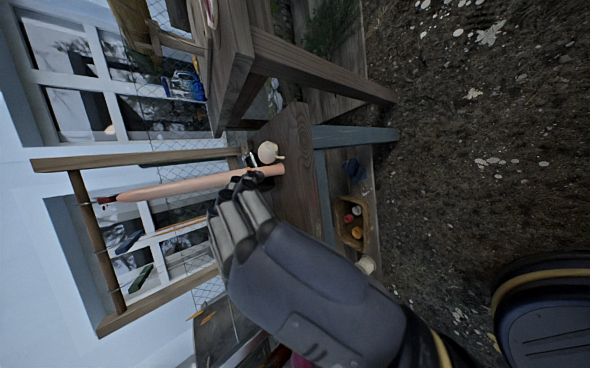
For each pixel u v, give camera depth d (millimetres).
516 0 420
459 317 669
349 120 942
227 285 85
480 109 508
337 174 868
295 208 350
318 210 319
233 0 207
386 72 720
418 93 636
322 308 65
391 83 712
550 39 392
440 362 58
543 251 461
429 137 634
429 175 659
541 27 398
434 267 712
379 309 66
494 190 517
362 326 62
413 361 57
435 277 717
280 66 304
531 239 475
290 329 67
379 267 752
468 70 514
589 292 298
